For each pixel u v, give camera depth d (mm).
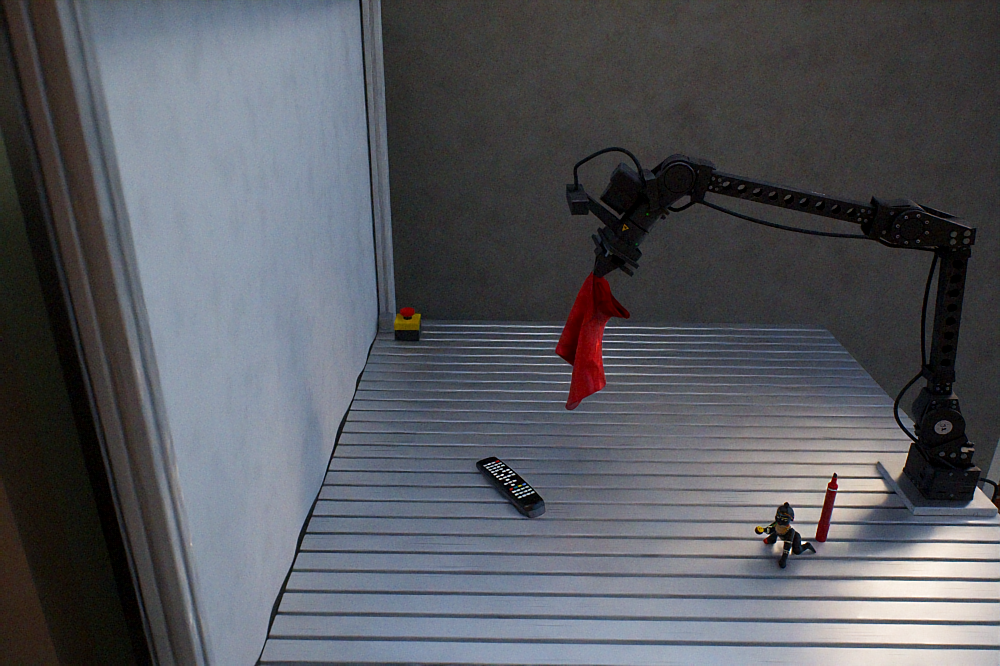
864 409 1804
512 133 2244
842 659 1134
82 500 930
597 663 1124
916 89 2187
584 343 1455
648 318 2487
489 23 2120
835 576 1296
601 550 1348
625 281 2434
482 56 2156
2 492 783
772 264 2408
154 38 770
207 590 934
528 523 1413
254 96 1094
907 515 1444
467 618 1201
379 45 1915
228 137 986
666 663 1125
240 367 1051
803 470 1575
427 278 2433
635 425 1740
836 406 1825
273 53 1169
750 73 2171
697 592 1257
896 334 2506
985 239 2371
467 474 1552
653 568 1307
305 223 1379
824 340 2153
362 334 1949
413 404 1807
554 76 2177
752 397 1852
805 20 2113
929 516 1442
